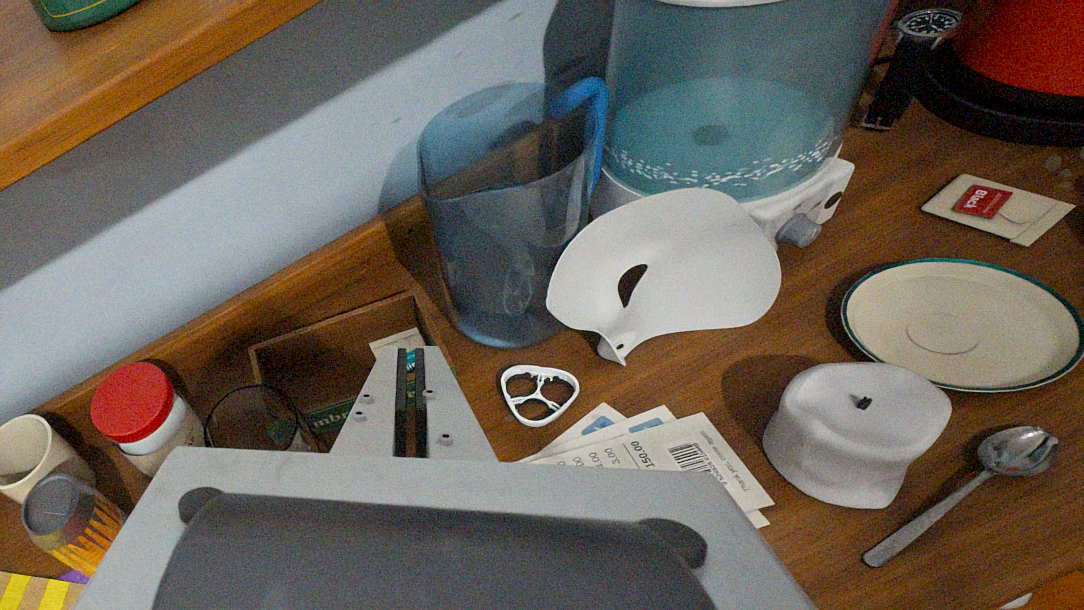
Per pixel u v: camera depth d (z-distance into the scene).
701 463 0.474
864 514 0.424
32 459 0.685
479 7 0.567
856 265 0.515
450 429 0.115
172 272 0.657
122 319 0.678
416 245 0.694
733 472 0.462
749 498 0.450
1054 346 0.430
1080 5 0.460
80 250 0.604
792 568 0.422
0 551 0.675
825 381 0.415
